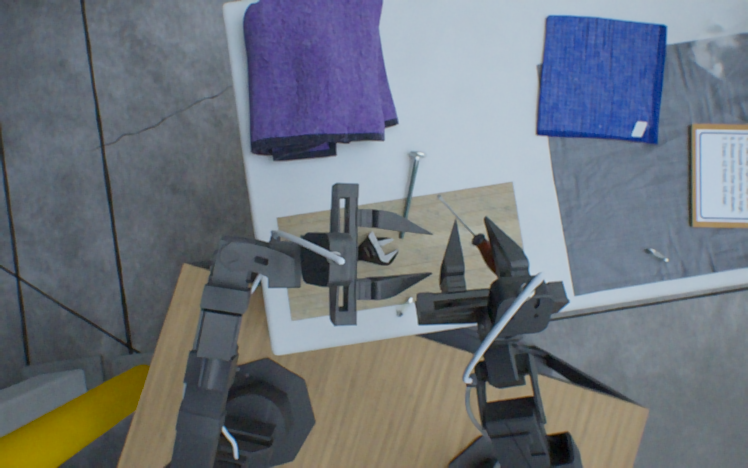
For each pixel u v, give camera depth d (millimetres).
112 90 1547
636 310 1521
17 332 1520
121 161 1539
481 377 476
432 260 787
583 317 1520
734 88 796
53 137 1542
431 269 786
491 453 929
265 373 934
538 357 1368
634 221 789
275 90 737
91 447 1507
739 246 787
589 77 791
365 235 788
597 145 793
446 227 789
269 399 865
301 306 784
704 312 1521
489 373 462
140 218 1532
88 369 1500
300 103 721
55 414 1059
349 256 414
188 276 950
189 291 949
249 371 935
